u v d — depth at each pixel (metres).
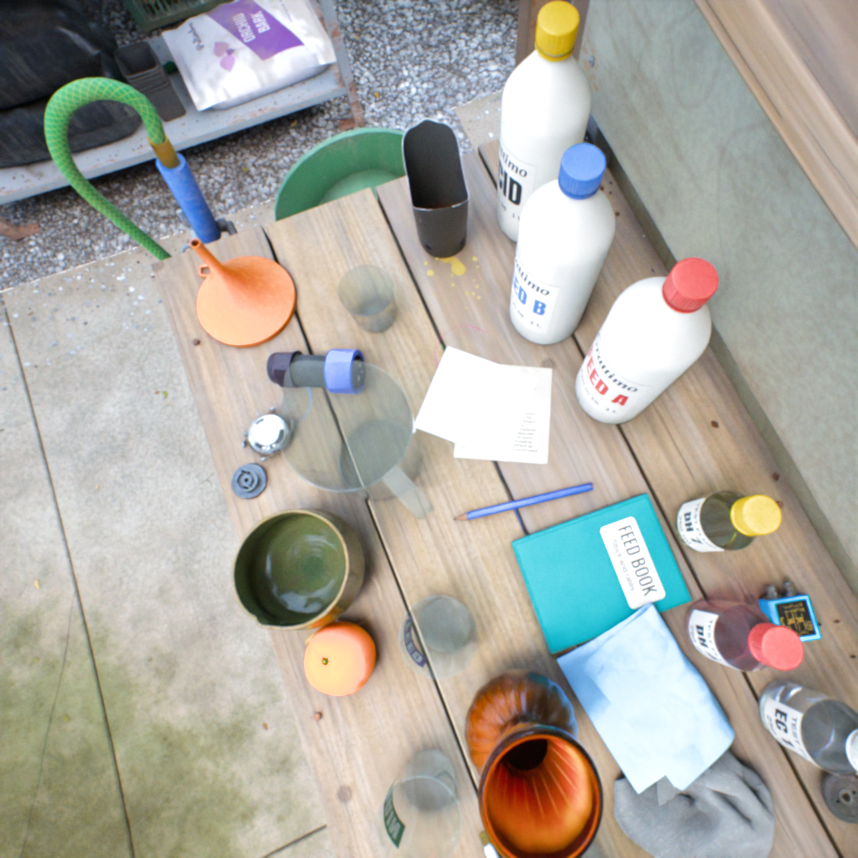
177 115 1.528
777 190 0.407
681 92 0.463
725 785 0.452
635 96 0.526
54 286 1.568
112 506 1.415
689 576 0.533
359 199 0.639
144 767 1.270
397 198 0.639
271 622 0.456
